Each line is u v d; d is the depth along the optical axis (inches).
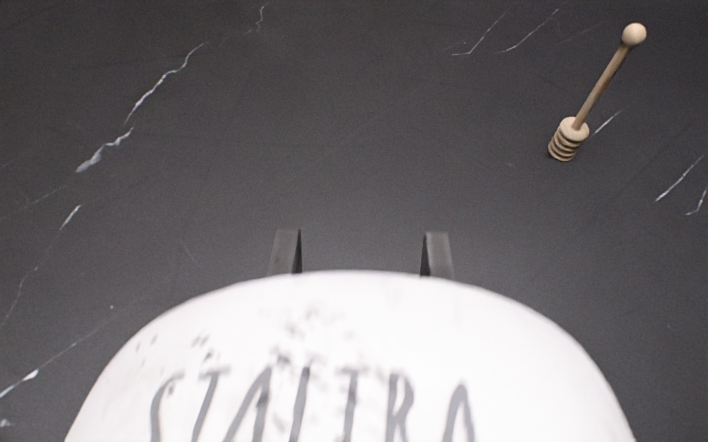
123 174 13.81
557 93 16.88
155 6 16.77
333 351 2.25
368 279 2.70
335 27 17.19
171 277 12.64
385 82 16.31
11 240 12.64
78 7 16.39
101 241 12.88
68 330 11.81
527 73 17.15
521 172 15.24
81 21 16.14
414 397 2.10
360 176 14.58
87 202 13.32
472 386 2.21
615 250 14.34
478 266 13.67
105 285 12.38
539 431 2.15
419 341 2.34
